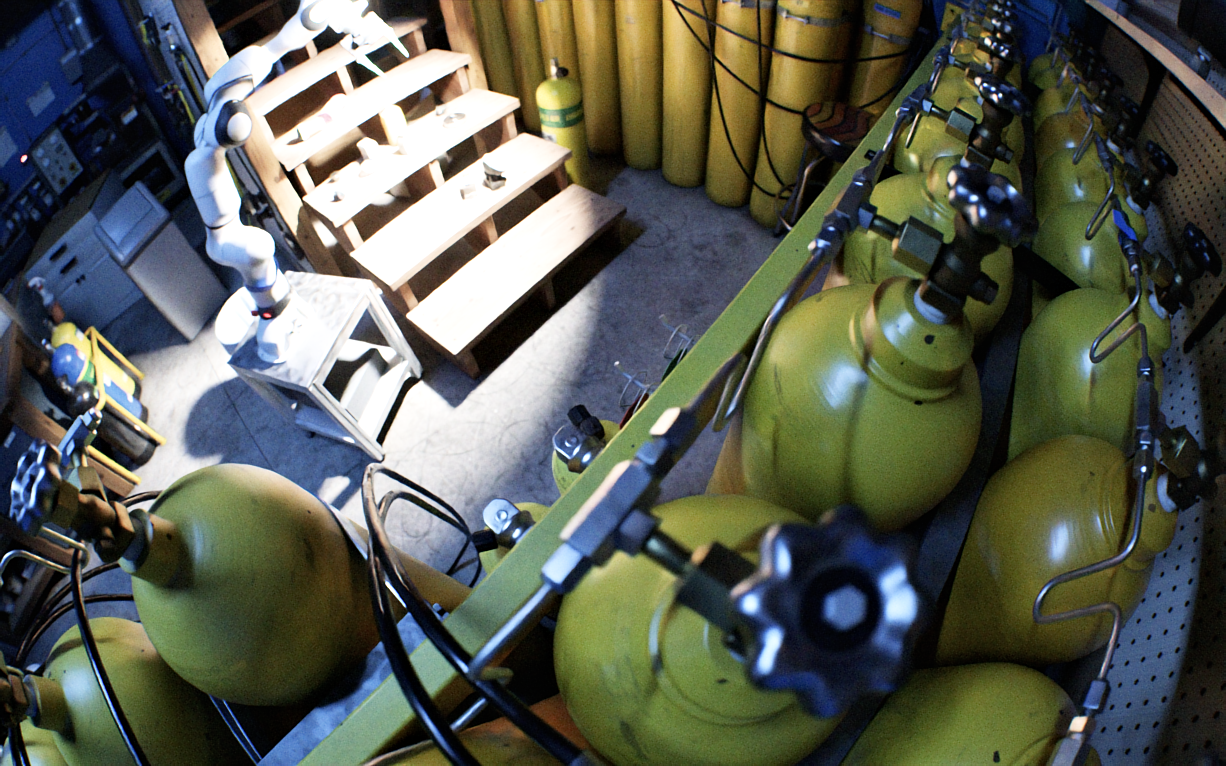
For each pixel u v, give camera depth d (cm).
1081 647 23.0
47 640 116.4
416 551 149.1
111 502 23.2
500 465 163.7
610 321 192.2
